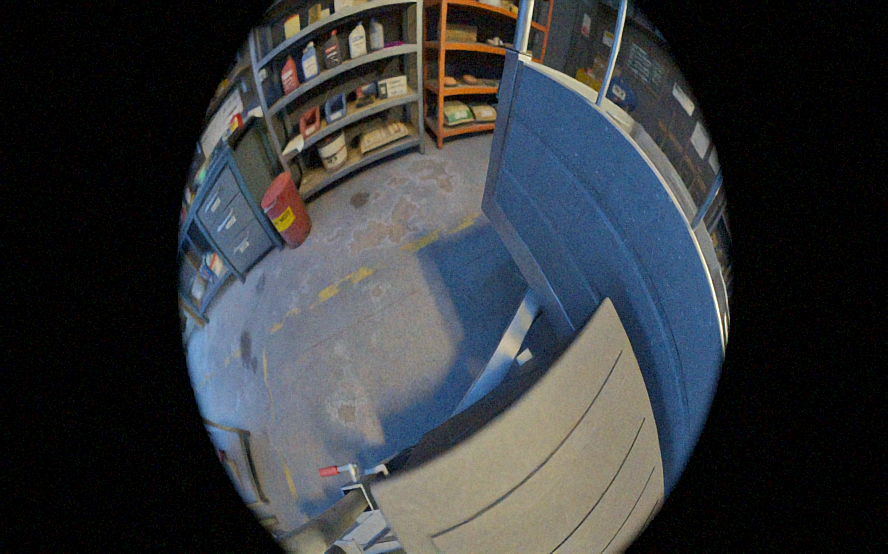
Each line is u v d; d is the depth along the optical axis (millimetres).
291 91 598
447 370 823
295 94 608
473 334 904
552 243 368
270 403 576
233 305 756
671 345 129
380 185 1341
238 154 458
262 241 867
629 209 181
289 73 500
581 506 76
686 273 97
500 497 94
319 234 1114
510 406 131
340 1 366
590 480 88
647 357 179
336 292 942
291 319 832
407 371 807
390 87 1049
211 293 540
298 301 888
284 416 577
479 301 981
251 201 642
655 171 120
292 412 604
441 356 849
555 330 426
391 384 773
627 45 790
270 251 1024
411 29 947
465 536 75
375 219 1185
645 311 182
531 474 101
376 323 892
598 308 171
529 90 268
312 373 729
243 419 425
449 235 1155
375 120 1428
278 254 1019
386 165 1462
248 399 515
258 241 837
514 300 994
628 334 222
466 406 356
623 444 97
